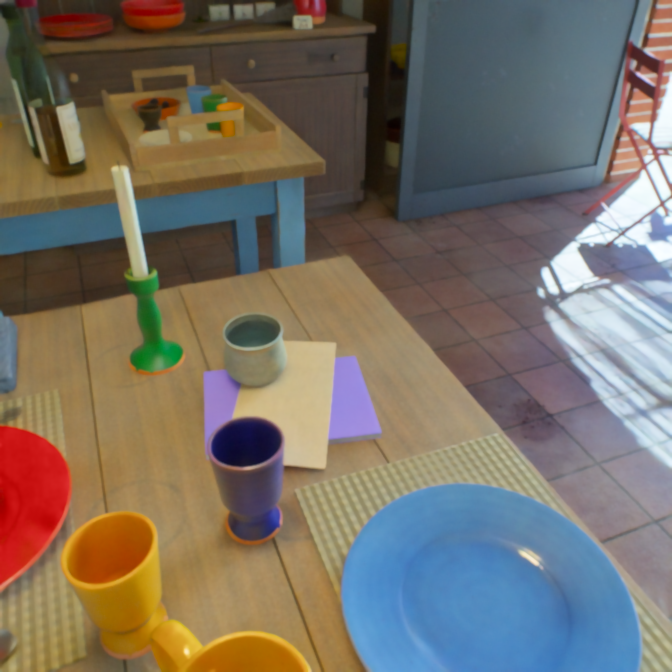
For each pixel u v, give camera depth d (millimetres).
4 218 1132
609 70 3113
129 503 734
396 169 3389
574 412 1980
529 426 1926
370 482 756
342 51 2689
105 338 1004
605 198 3154
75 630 602
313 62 2669
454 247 2901
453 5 2619
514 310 2465
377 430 823
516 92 2972
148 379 921
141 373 929
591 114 3221
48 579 646
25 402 870
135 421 847
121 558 595
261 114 1323
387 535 669
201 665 424
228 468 612
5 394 891
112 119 1362
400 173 2961
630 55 2766
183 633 445
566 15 2851
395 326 1039
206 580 652
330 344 976
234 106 1299
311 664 582
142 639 586
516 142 3132
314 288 1137
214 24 2652
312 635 605
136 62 2417
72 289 2568
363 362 958
